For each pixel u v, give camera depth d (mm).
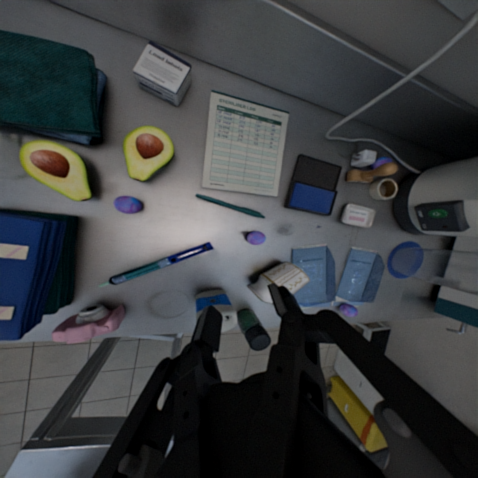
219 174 287
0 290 172
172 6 199
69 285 246
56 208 237
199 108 269
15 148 218
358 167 368
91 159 241
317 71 256
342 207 371
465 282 440
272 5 188
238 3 189
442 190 328
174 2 195
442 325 1284
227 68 268
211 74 267
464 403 1130
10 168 219
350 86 274
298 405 57
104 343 544
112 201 254
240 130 287
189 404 69
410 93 274
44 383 1046
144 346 1180
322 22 203
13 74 181
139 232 270
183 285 300
